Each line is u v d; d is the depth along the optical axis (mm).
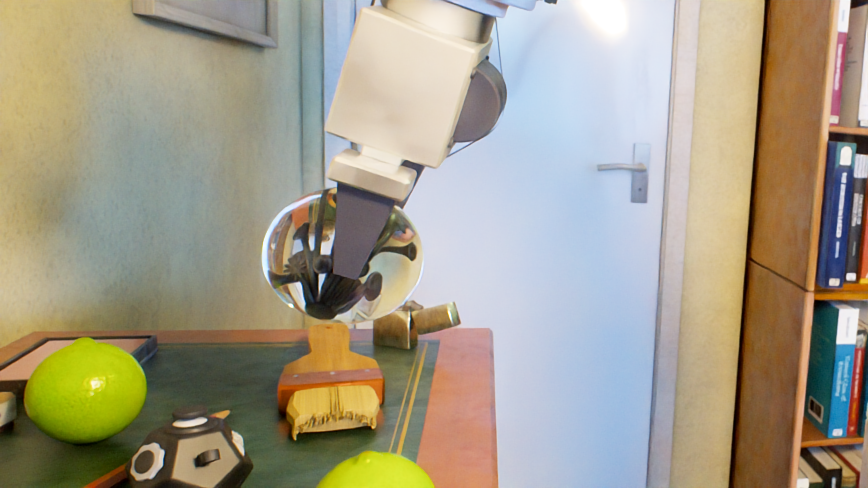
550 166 1943
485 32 419
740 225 2135
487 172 1896
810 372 1968
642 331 2095
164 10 939
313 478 449
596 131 1966
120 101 873
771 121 2014
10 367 548
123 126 881
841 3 1691
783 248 1913
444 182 1867
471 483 460
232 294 1282
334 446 492
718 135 2072
